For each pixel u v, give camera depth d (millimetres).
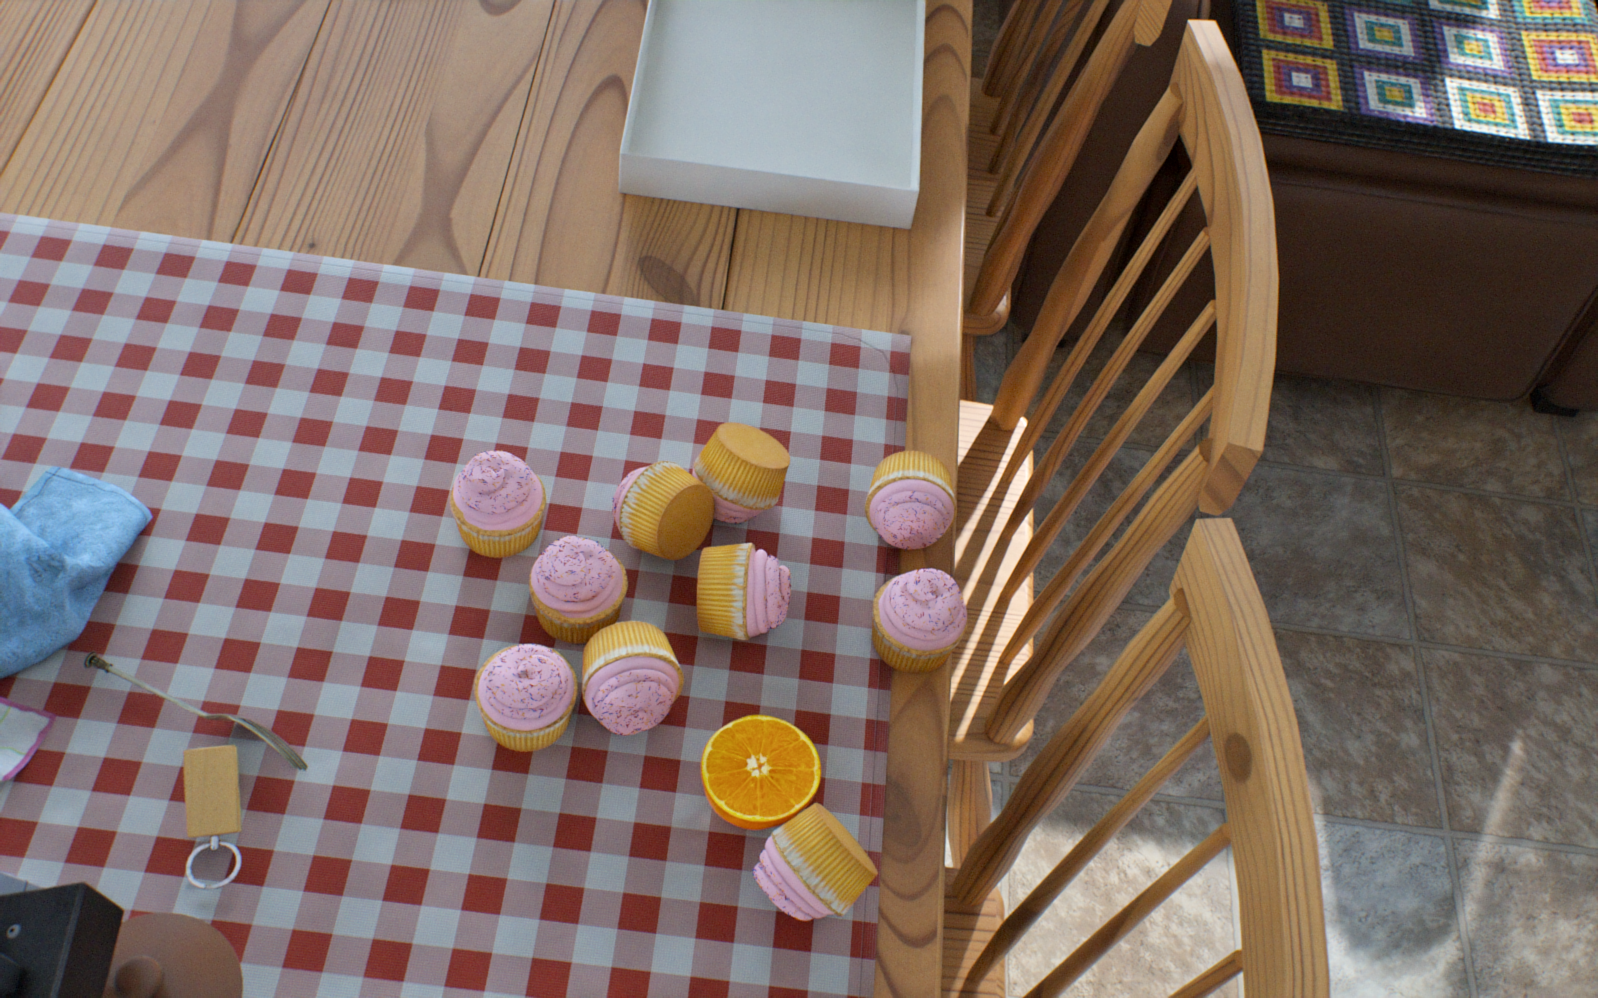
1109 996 1786
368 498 1147
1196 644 1031
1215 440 1115
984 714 1449
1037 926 1824
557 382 1226
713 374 1248
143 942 823
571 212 1334
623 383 1233
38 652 1032
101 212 1278
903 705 1097
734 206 1357
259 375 1200
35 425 1152
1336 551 2183
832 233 1353
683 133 1402
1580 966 1868
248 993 938
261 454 1159
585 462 1186
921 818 1050
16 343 1193
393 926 970
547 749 1048
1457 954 1860
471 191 1336
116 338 1205
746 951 984
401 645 1081
